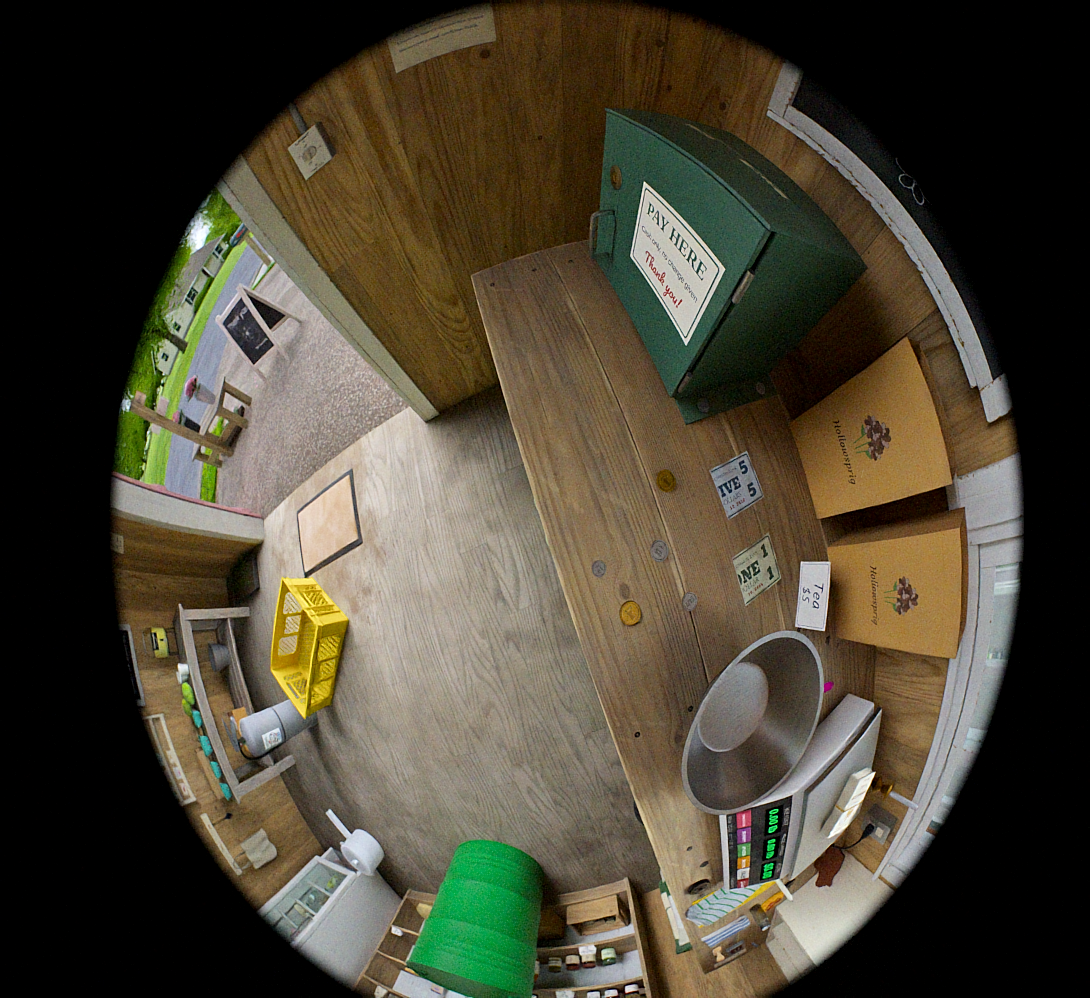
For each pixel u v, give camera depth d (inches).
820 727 11.43
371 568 48.92
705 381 13.24
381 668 46.73
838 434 10.49
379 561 49.06
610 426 14.40
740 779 10.56
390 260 20.48
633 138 5.82
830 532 13.68
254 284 66.83
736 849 9.87
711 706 12.66
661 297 10.98
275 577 48.63
